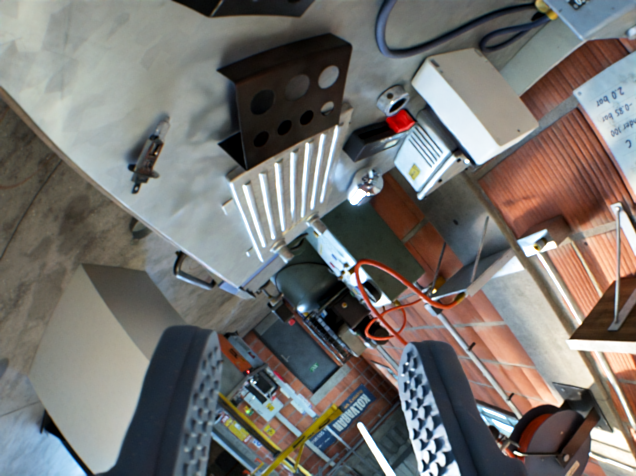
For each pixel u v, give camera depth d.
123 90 0.066
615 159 0.458
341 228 0.875
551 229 0.638
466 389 0.069
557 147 0.524
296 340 6.832
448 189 0.833
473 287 0.803
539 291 0.898
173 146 0.140
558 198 0.623
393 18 0.168
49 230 0.511
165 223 0.204
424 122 0.421
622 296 0.601
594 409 1.127
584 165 0.514
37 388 0.789
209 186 0.217
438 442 0.062
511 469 0.057
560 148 0.521
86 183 0.569
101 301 0.902
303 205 0.413
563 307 0.898
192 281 0.852
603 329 0.566
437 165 0.492
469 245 0.981
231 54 0.108
